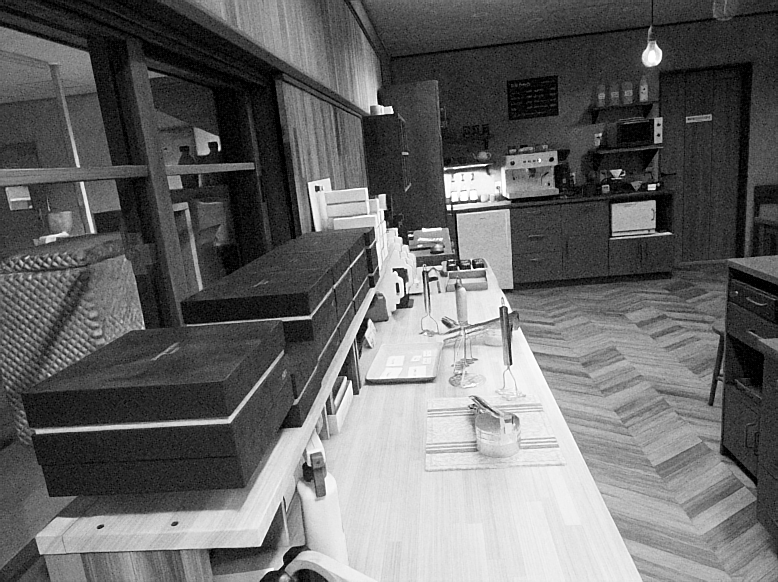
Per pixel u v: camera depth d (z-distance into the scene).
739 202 6.158
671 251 5.645
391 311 2.227
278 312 0.826
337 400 1.340
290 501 0.966
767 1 5.156
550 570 0.812
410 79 6.047
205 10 0.989
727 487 2.340
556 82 5.933
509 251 5.751
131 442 0.515
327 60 2.280
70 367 0.575
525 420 1.256
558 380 3.563
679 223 6.285
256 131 1.526
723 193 6.174
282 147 1.564
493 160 6.171
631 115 5.952
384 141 3.112
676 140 6.088
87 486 0.531
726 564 1.930
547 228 5.692
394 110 4.221
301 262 1.079
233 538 0.526
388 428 1.293
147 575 0.546
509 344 1.368
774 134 5.883
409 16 4.371
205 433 0.507
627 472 2.514
